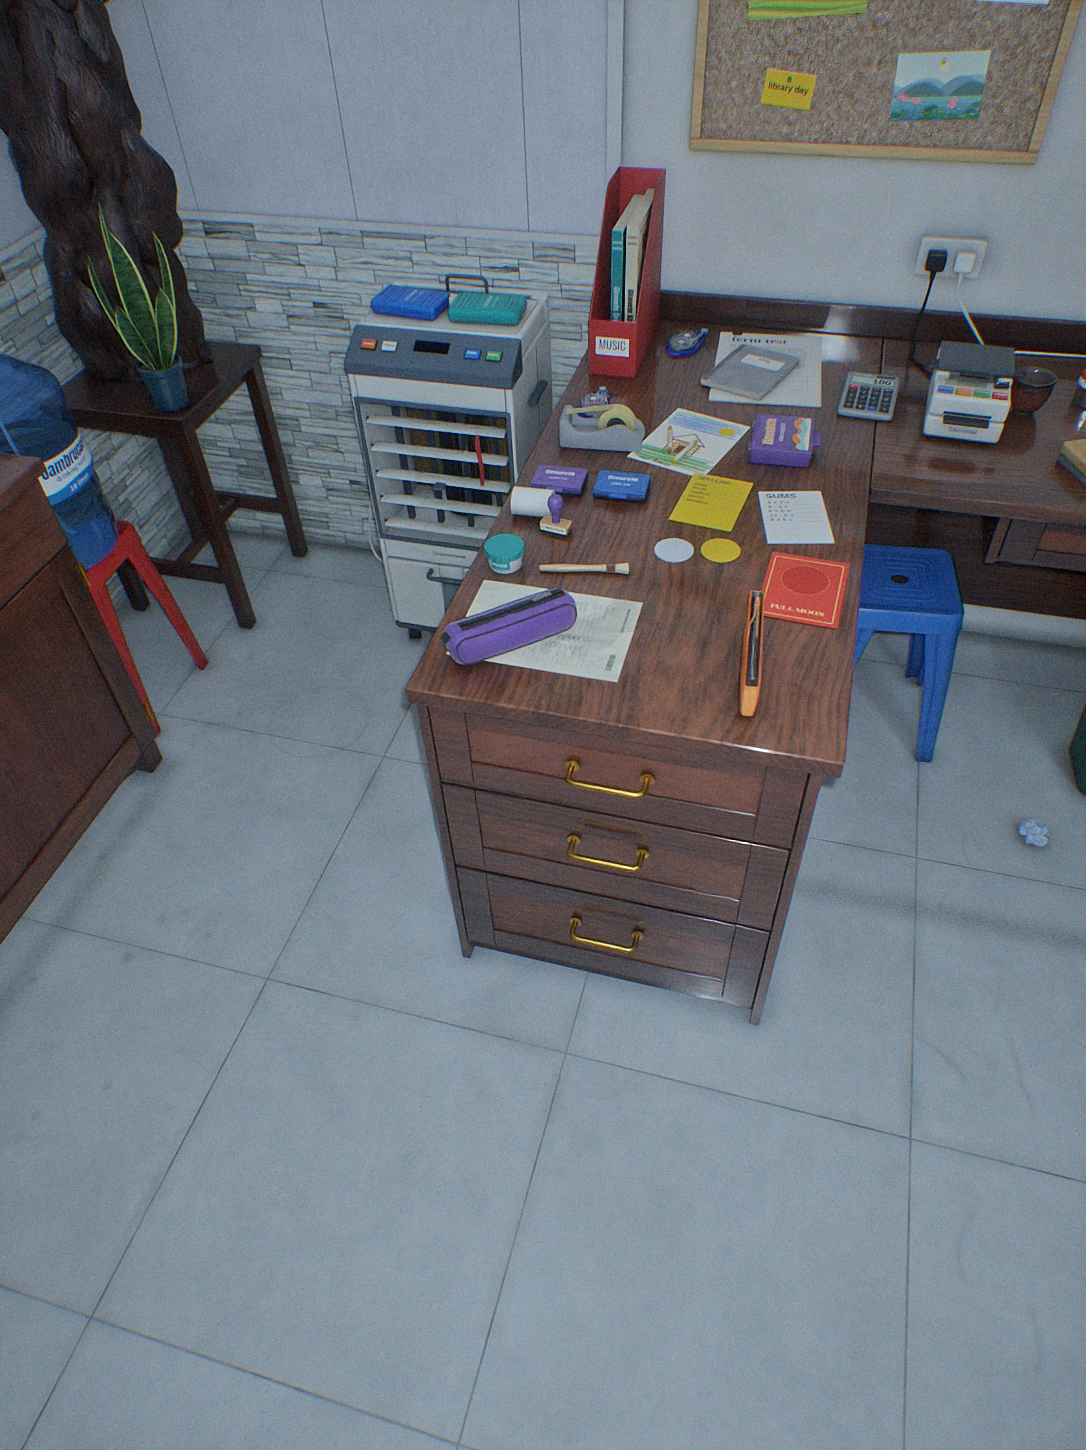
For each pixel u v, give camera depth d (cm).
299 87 202.0
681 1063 175.2
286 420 262.4
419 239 217.5
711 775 135.5
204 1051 180.2
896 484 166.9
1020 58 167.0
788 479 169.2
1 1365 146.7
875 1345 144.2
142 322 207.2
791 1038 177.6
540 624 138.9
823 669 135.9
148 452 273.6
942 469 169.5
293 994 187.6
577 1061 176.2
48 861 196.2
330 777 225.8
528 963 190.3
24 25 184.4
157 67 206.9
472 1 183.0
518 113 194.3
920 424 180.2
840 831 209.5
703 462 173.8
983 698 235.4
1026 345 198.3
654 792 141.4
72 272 213.7
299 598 272.5
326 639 259.9
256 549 289.5
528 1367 143.9
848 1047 176.0
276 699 244.6
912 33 168.6
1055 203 181.3
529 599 140.4
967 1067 172.7
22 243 218.9
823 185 189.5
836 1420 138.1
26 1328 150.0
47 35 186.6
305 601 271.5
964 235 189.0
